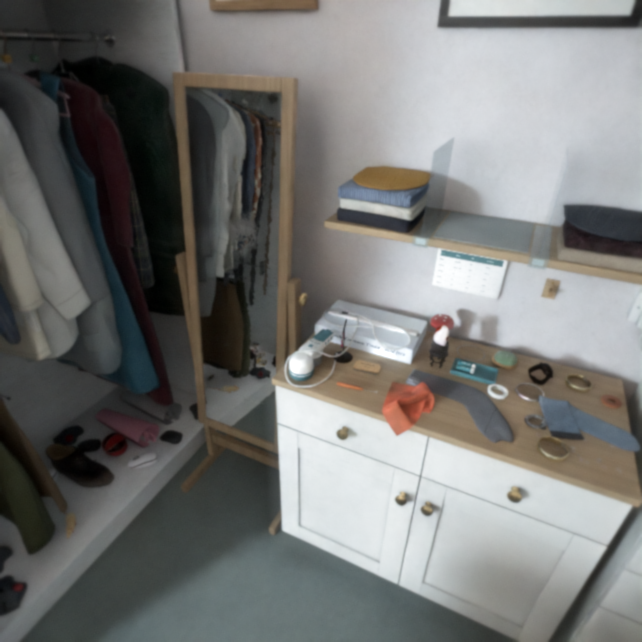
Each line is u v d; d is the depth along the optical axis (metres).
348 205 1.154
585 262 0.962
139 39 1.403
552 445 1.052
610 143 1.049
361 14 1.145
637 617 1.082
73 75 1.336
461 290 1.371
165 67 1.410
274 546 1.683
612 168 1.070
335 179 1.392
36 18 1.493
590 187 1.108
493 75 1.085
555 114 1.068
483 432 1.079
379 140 1.276
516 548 1.167
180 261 1.493
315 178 1.420
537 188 1.160
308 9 1.191
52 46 1.561
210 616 1.473
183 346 2.057
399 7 1.102
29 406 1.822
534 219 1.198
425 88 1.162
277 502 1.846
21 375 1.757
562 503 1.024
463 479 1.122
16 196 1.089
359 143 1.306
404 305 1.499
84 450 1.864
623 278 0.939
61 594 1.516
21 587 1.379
